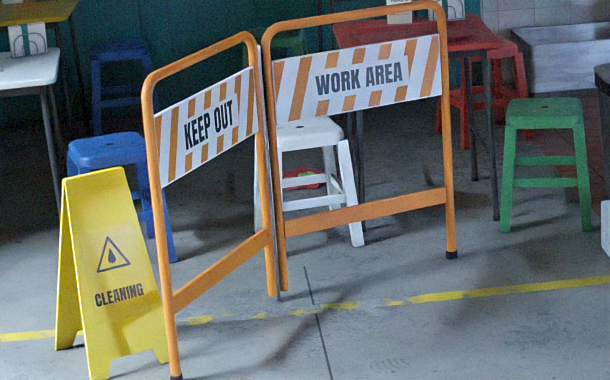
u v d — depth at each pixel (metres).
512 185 5.422
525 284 4.942
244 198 6.094
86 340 4.395
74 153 5.309
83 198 4.394
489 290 4.914
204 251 5.496
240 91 4.607
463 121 6.519
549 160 5.658
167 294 4.271
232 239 5.605
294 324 4.754
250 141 6.948
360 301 4.904
